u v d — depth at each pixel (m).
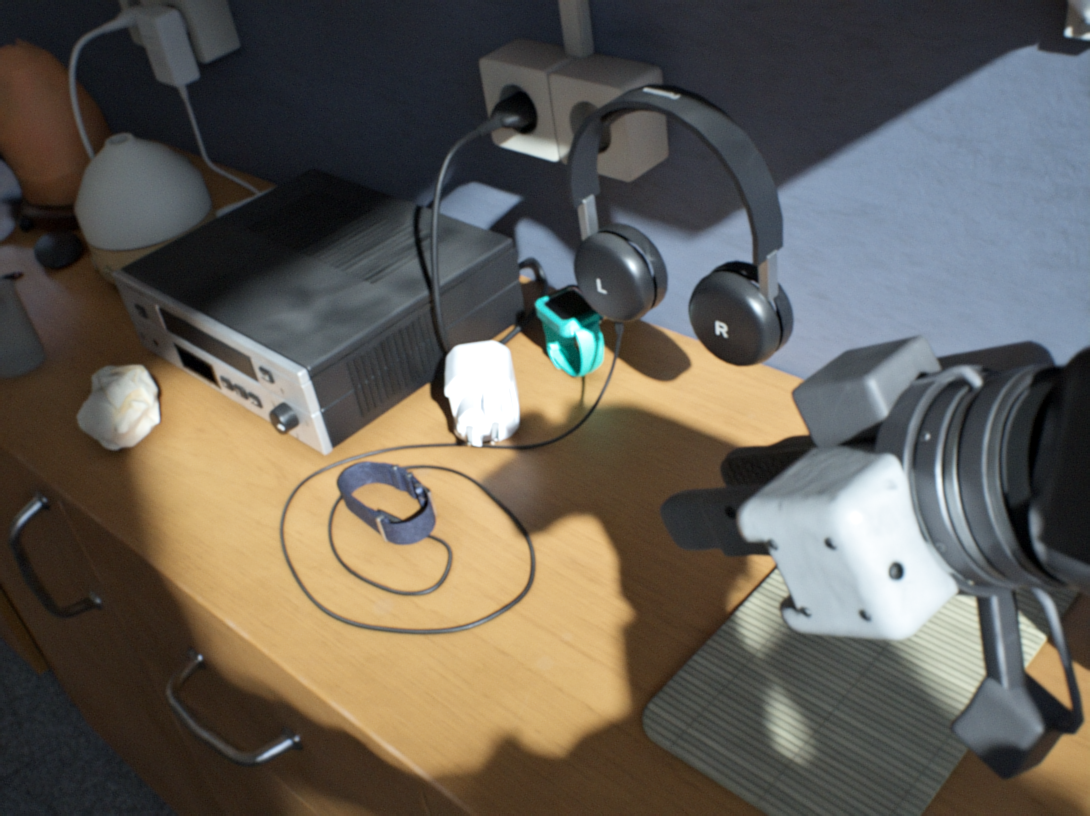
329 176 1.078
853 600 0.336
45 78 1.191
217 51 1.163
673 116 0.673
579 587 0.743
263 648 0.739
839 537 0.327
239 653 0.832
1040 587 0.328
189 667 0.918
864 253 0.782
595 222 0.795
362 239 0.971
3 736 1.761
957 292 0.748
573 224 0.974
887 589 0.328
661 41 0.803
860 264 0.789
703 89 0.801
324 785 0.870
